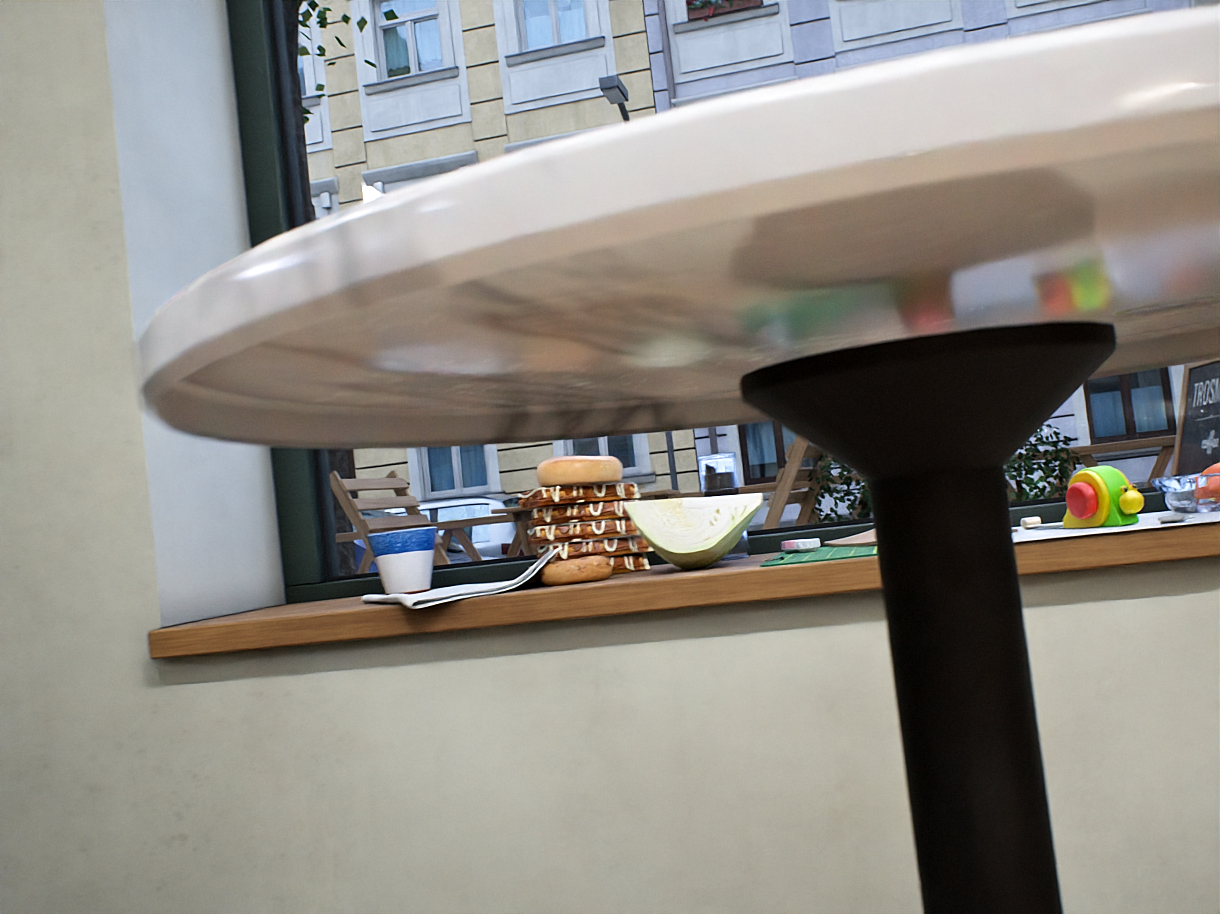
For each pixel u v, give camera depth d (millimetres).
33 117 1554
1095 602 1247
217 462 1661
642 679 1352
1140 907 1229
